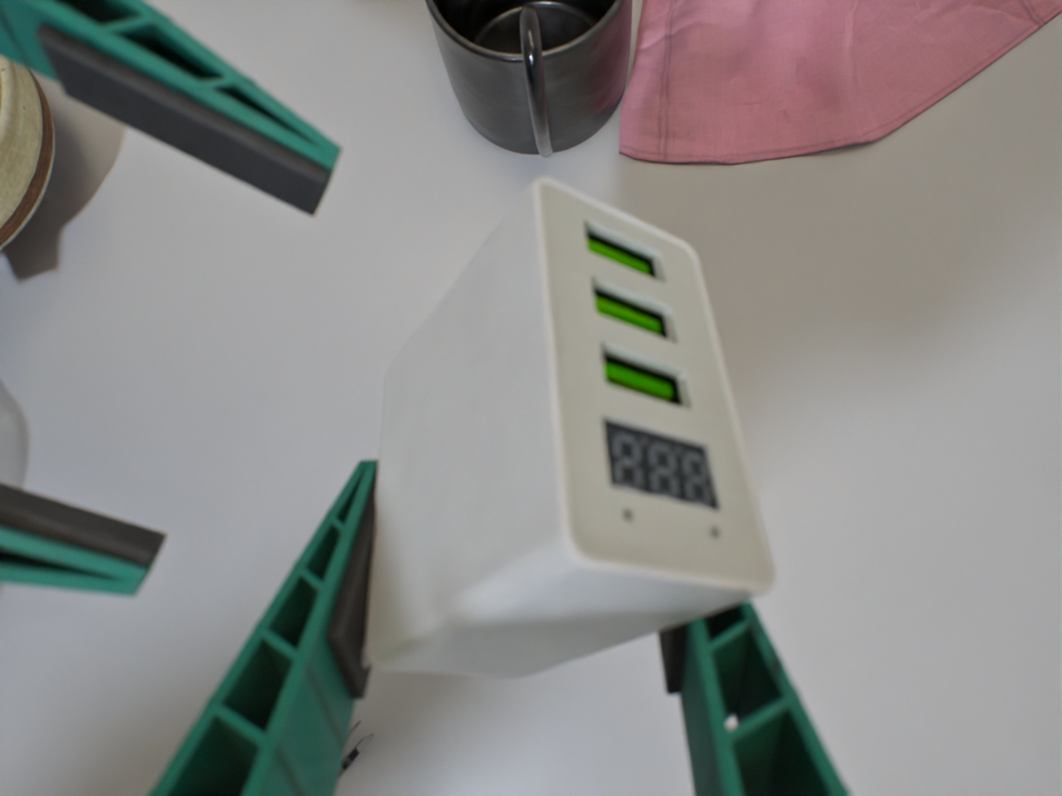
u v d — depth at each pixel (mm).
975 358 299
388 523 95
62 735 307
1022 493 289
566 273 77
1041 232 306
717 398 81
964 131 317
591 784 284
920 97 319
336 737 86
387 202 336
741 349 309
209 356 330
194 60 78
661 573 62
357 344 325
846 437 299
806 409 302
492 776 288
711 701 70
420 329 104
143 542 74
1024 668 278
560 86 276
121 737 304
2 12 74
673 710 286
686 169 325
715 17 306
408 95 344
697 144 320
